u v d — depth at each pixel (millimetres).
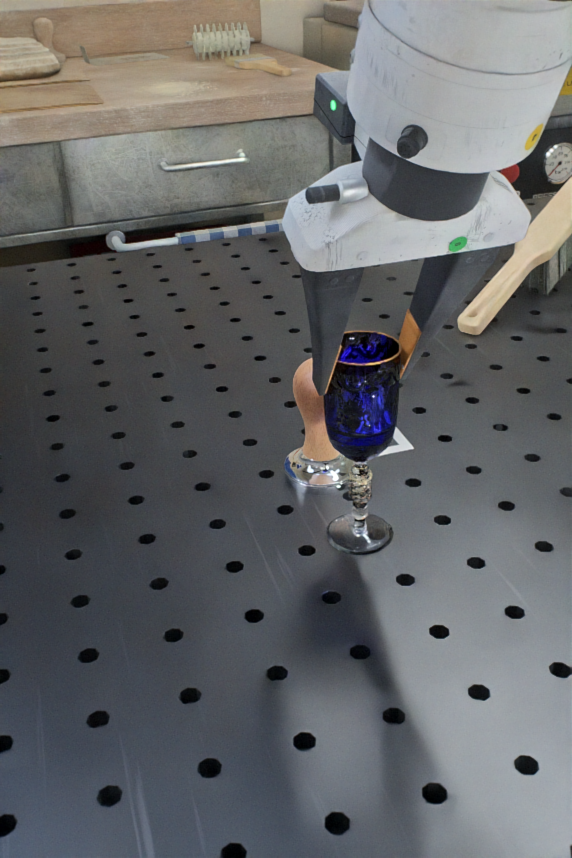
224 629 524
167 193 1500
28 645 518
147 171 1471
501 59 316
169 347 875
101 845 404
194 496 647
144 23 1922
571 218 944
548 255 923
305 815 414
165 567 577
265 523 615
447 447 694
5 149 1381
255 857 396
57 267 1092
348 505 630
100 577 570
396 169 382
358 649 512
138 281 1039
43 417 759
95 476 675
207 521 619
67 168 1426
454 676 486
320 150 1553
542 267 945
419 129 344
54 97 1433
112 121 1383
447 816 411
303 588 554
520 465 668
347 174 412
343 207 404
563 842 397
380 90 346
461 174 378
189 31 1960
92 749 451
